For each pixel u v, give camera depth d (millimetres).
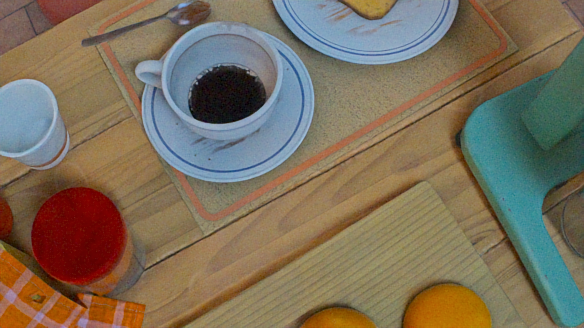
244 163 565
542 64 623
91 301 542
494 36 627
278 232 566
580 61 444
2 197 544
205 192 572
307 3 623
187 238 563
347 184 581
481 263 541
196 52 565
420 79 610
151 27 625
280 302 529
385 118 595
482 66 616
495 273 556
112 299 543
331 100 602
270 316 525
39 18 1683
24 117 579
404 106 600
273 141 573
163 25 626
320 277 536
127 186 577
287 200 575
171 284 550
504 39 625
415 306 514
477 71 614
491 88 613
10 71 614
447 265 540
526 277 555
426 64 615
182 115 514
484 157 558
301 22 610
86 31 628
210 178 556
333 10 623
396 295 532
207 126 511
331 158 584
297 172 578
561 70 474
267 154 567
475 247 563
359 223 551
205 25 540
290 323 524
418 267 539
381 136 596
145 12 630
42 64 616
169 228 566
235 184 575
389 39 610
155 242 562
